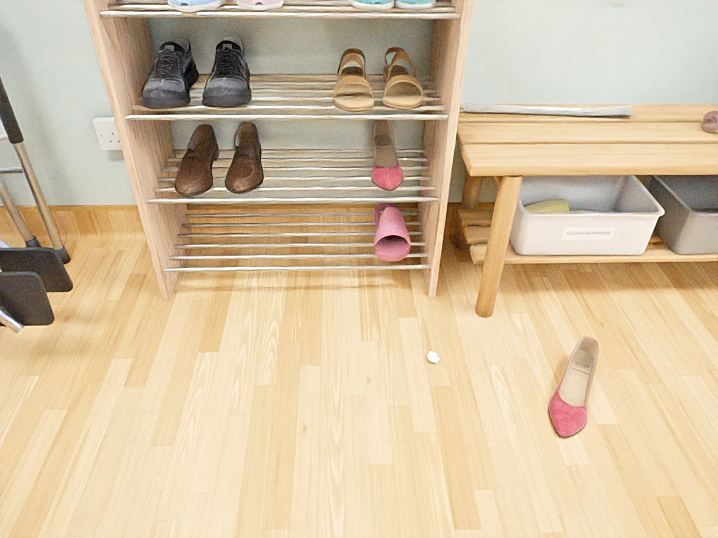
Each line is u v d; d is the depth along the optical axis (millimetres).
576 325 1450
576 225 1371
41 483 1077
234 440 1160
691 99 1535
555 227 1373
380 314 1472
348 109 1211
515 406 1240
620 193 1558
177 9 1069
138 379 1285
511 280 1593
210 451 1138
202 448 1143
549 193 1565
